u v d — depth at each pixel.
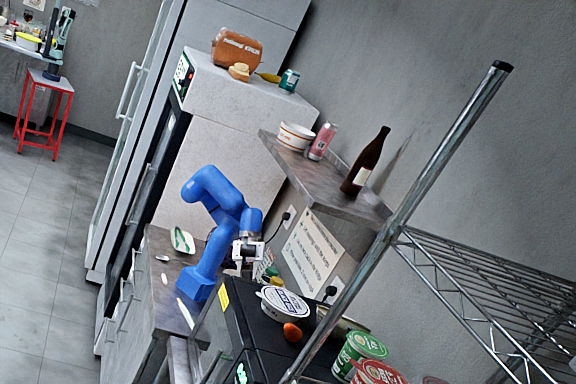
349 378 1.325
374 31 2.109
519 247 1.207
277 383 1.243
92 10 5.513
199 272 2.058
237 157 2.385
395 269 1.602
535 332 1.050
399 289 1.560
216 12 2.739
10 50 5.233
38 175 4.909
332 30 2.495
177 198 2.496
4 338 2.934
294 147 2.084
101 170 5.554
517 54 1.365
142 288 2.244
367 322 1.663
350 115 2.116
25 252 3.738
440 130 1.573
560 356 1.051
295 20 2.759
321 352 1.430
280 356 1.344
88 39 5.665
